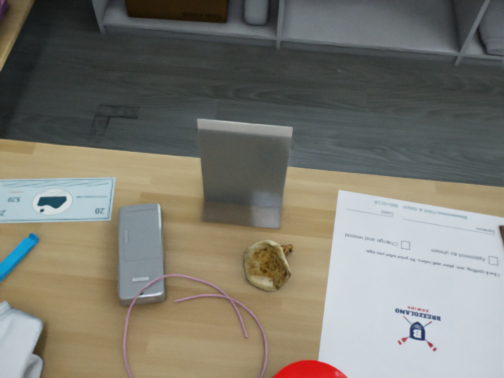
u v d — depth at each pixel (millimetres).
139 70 2091
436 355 596
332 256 658
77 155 732
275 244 608
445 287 639
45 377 575
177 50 2155
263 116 1979
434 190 713
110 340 598
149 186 708
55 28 2209
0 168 718
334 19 2172
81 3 2296
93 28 2214
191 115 1974
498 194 712
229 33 2120
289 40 2119
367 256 659
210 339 600
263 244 613
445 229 682
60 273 639
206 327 608
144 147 1891
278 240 669
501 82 2096
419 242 671
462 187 717
